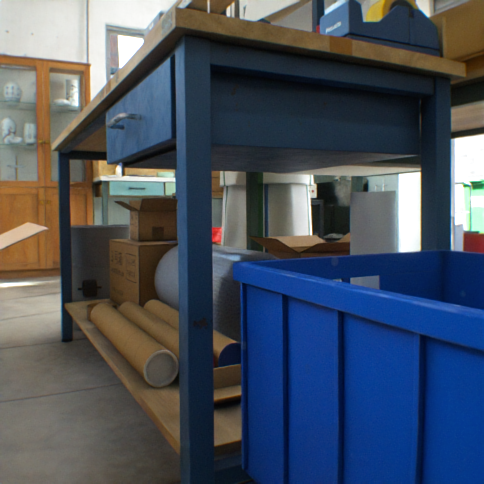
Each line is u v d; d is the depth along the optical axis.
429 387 0.394
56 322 2.340
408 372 0.414
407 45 0.871
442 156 0.918
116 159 1.052
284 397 0.585
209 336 0.712
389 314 0.416
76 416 1.262
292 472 0.581
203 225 0.703
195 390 0.704
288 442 0.588
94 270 2.139
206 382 0.712
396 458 0.427
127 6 4.560
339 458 0.493
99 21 4.449
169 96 0.733
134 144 0.918
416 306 0.389
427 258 0.838
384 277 0.795
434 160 0.916
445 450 0.378
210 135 0.705
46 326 2.260
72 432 1.169
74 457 1.045
